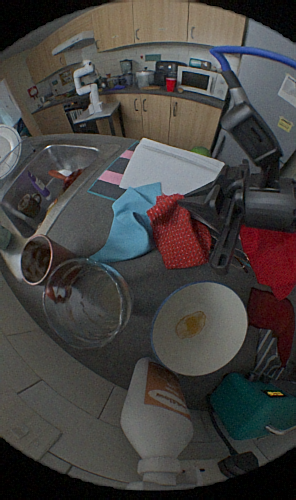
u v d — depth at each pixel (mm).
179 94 663
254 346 199
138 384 118
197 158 240
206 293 212
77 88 527
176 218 227
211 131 886
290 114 324
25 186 440
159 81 729
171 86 629
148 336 219
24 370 87
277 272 239
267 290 237
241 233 275
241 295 238
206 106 692
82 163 480
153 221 208
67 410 70
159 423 55
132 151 365
